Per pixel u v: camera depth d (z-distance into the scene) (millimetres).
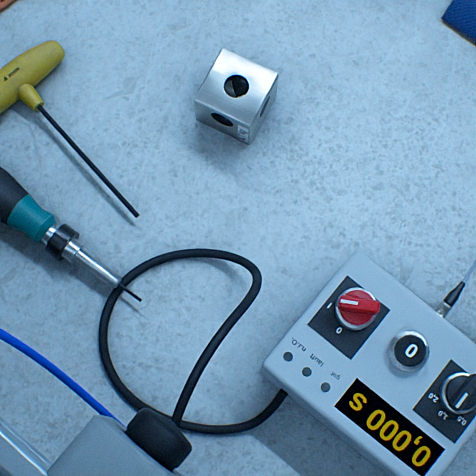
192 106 726
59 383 676
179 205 707
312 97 728
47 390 675
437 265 696
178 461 500
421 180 712
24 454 489
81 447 476
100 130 721
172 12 745
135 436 496
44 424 669
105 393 674
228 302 690
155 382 676
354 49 737
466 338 622
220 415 671
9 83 706
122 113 724
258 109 677
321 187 710
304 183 711
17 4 748
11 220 678
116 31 741
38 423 669
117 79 731
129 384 676
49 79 731
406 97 728
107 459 474
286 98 727
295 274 695
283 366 618
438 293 691
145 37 740
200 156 716
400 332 615
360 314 611
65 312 688
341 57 736
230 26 742
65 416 670
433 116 724
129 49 737
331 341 621
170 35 740
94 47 738
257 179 712
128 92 729
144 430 495
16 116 724
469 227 703
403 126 722
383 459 603
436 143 719
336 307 618
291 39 739
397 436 606
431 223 704
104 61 735
